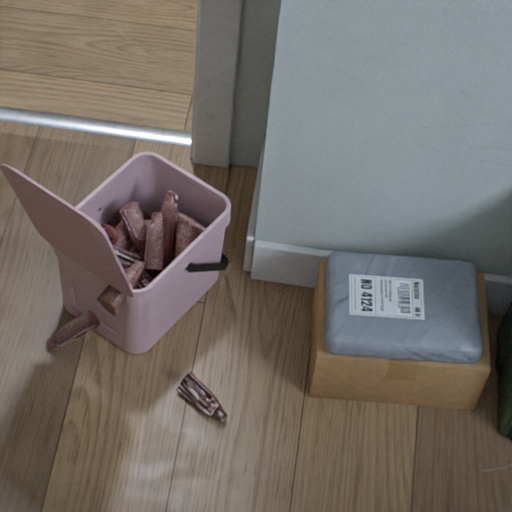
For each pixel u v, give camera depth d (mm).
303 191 2058
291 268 2191
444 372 2007
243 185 2367
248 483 1977
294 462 2006
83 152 2393
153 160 2150
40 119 2435
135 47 2586
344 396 2077
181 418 2043
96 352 2112
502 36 1753
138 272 1992
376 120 1913
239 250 2270
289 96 1899
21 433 2004
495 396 2110
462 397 2061
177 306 2118
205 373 2101
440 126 1905
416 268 2059
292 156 1999
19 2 2653
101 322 2105
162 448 2006
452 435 2056
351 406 2079
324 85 1873
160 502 1945
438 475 2007
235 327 2164
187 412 2051
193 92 2268
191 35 2620
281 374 2110
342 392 2068
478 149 1931
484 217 2048
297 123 1941
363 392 2065
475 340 1977
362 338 1966
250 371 2109
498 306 2197
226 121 2293
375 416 2070
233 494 1963
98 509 1929
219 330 2157
